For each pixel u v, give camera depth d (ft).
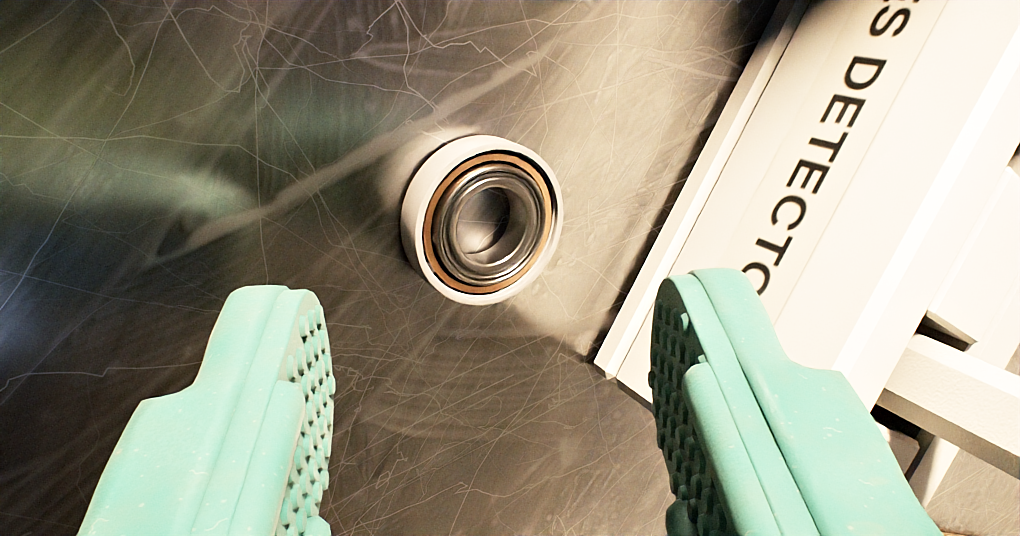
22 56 0.357
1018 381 0.429
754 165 0.526
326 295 0.467
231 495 0.244
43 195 0.379
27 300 0.390
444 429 0.543
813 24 0.526
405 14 0.436
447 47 0.454
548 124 0.504
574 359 0.580
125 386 0.427
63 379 0.411
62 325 0.402
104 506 0.239
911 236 0.430
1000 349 0.512
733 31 0.552
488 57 0.468
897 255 0.432
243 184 0.423
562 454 0.606
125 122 0.386
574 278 0.555
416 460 0.540
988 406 0.428
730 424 0.267
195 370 0.443
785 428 0.259
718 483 0.255
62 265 0.393
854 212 0.458
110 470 0.252
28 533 0.428
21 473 0.416
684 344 0.329
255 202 0.429
